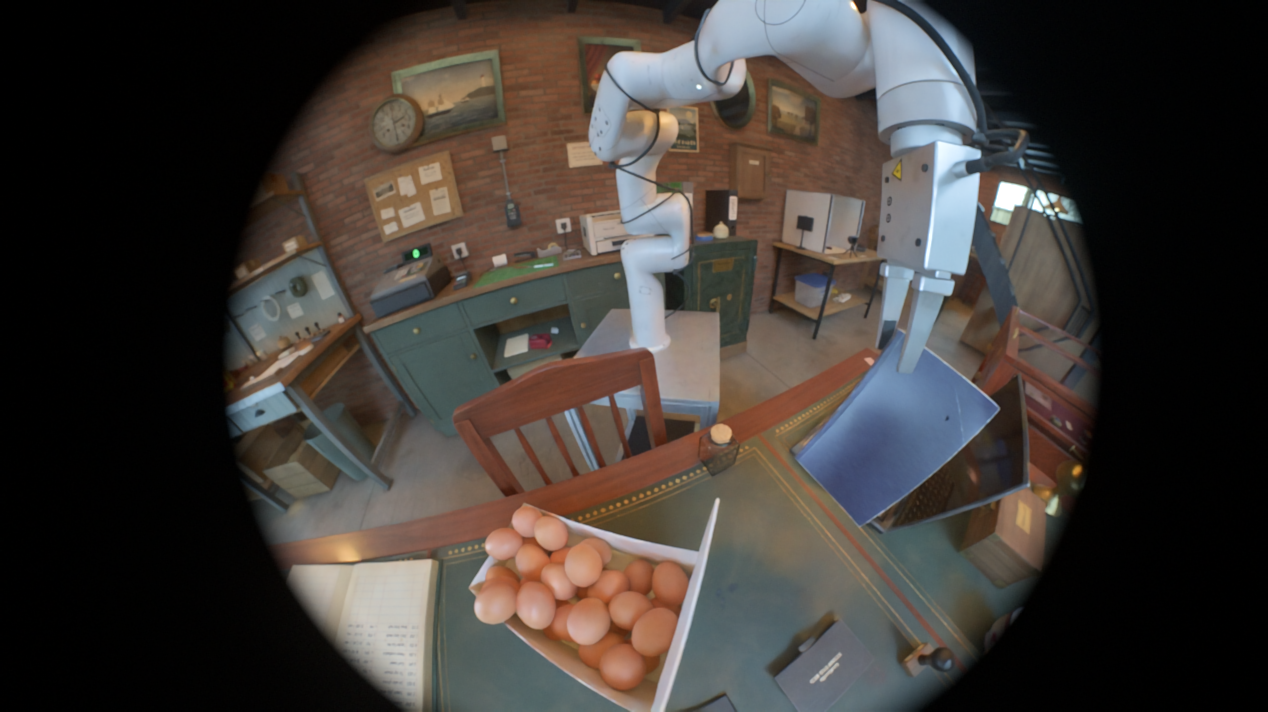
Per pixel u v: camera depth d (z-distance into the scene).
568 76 0.999
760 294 2.533
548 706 0.144
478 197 1.181
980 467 0.192
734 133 1.555
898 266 0.175
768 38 0.108
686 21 0.970
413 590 0.213
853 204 1.863
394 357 1.001
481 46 0.708
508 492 0.457
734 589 0.268
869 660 0.148
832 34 0.088
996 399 0.254
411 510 0.951
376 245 0.999
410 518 0.913
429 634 0.176
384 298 0.875
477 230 1.277
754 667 0.182
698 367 0.677
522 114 1.032
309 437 0.797
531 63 0.875
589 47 0.924
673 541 0.334
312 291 0.841
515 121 1.038
